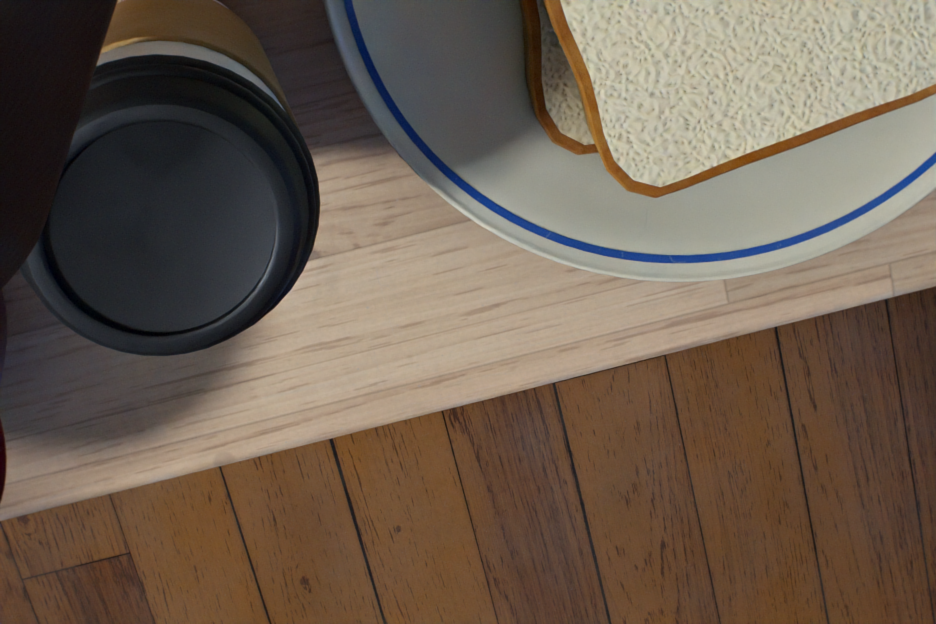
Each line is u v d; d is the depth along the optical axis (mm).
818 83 525
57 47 92
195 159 438
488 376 585
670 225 556
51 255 441
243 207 444
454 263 570
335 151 553
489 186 544
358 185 557
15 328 563
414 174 558
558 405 1574
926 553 1665
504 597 1637
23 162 98
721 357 1573
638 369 1569
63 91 96
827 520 1641
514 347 582
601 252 552
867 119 531
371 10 522
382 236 564
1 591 1587
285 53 541
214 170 440
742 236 558
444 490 1593
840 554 1656
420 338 578
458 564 1621
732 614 1667
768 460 1613
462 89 538
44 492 584
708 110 525
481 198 543
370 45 524
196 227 445
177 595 1605
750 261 558
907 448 1623
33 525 1567
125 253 444
